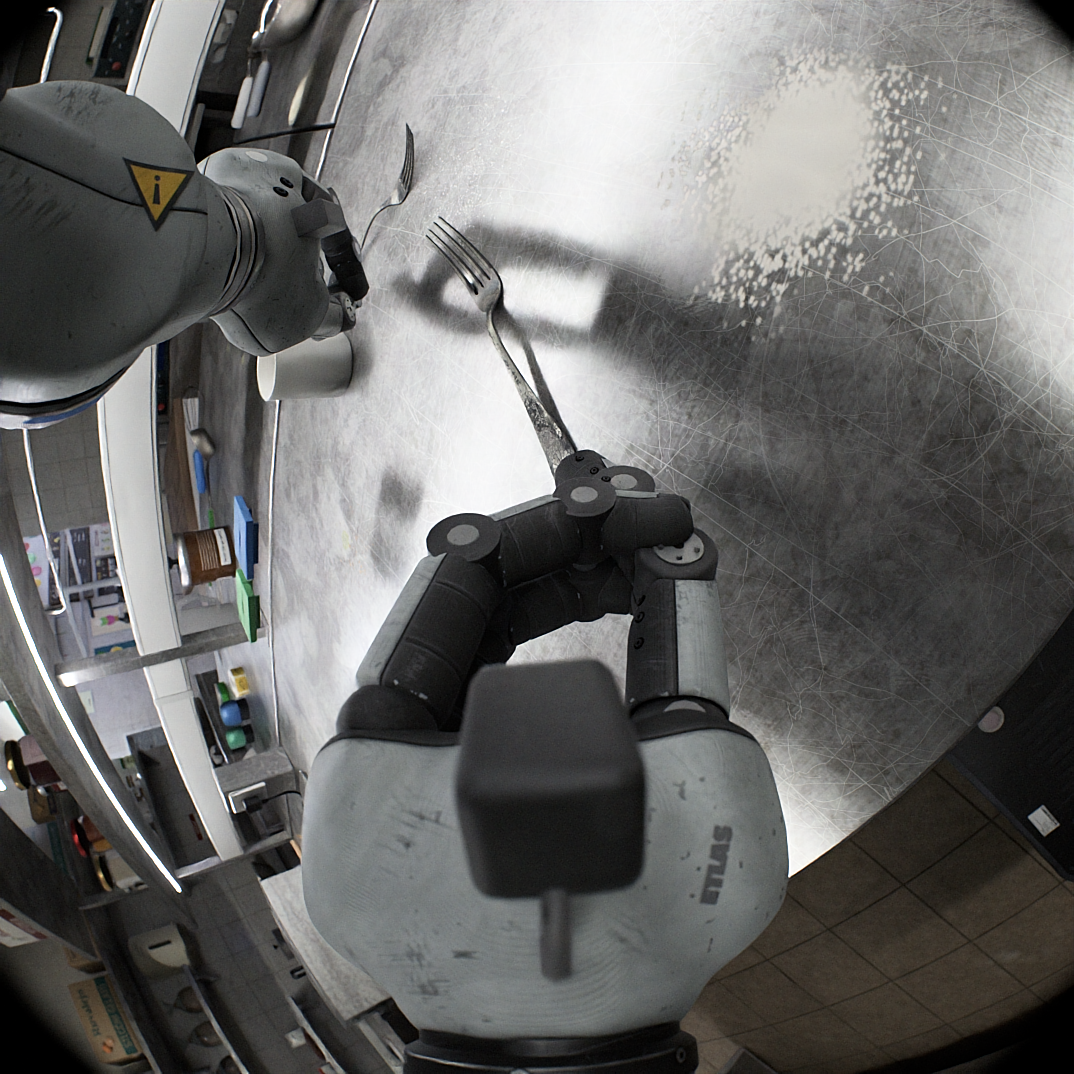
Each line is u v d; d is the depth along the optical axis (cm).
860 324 16.4
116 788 76.1
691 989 7.0
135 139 8.4
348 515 49.3
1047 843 47.7
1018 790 53.2
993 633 14.2
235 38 137.3
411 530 40.8
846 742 18.9
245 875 245.2
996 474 13.7
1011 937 63.9
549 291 27.1
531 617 17.7
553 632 30.9
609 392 25.4
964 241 12.8
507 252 28.9
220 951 196.4
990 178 11.3
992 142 10.7
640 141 21.2
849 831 18.7
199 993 154.5
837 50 13.4
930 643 16.1
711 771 9.5
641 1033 6.1
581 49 22.1
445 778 9.4
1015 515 13.3
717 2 16.1
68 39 111.5
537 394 28.9
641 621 15.0
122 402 48.5
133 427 51.1
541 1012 6.1
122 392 47.9
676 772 9.6
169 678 73.7
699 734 10.2
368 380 42.8
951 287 13.6
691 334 21.7
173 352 215.1
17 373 7.0
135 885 86.8
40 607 56.7
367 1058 174.0
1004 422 13.2
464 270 30.8
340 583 53.6
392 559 43.9
